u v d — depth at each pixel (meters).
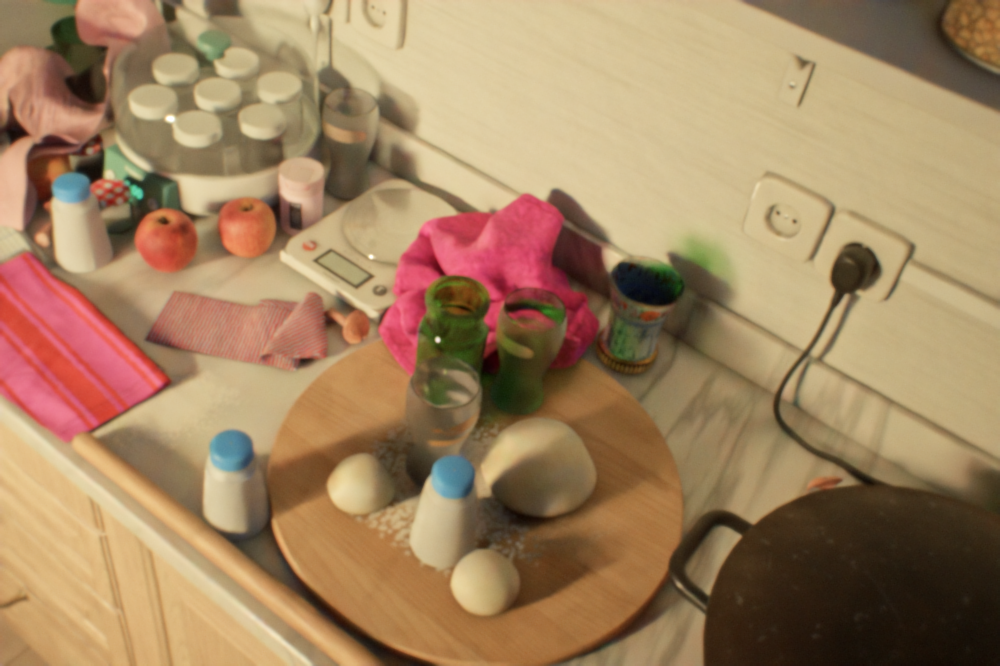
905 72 0.681
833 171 1.023
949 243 0.988
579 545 0.995
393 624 0.910
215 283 1.210
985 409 1.056
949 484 1.114
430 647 0.899
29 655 1.778
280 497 0.989
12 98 1.274
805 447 1.141
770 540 0.916
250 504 0.943
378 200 1.312
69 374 1.073
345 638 0.887
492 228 1.188
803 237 1.066
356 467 0.981
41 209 1.263
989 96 0.672
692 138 1.103
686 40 1.047
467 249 1.176
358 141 1.285
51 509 1.201
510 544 0.985
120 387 1.069
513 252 1.166
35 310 1.131
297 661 0.902
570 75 1.158
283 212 1.271
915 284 1.017
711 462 1.112
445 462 0.907
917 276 1.011
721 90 1.052
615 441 1.095
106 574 1.203
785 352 1.157
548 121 1.212
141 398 1.065
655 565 0.990
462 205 1.356
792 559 0.893
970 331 1.022
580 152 1.206
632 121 1.139
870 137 0.981
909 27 0.731
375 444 1.050
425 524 0.929
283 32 1.416
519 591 0.950
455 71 1.260
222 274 1.222
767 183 1.059
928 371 1.074
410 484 1.019
